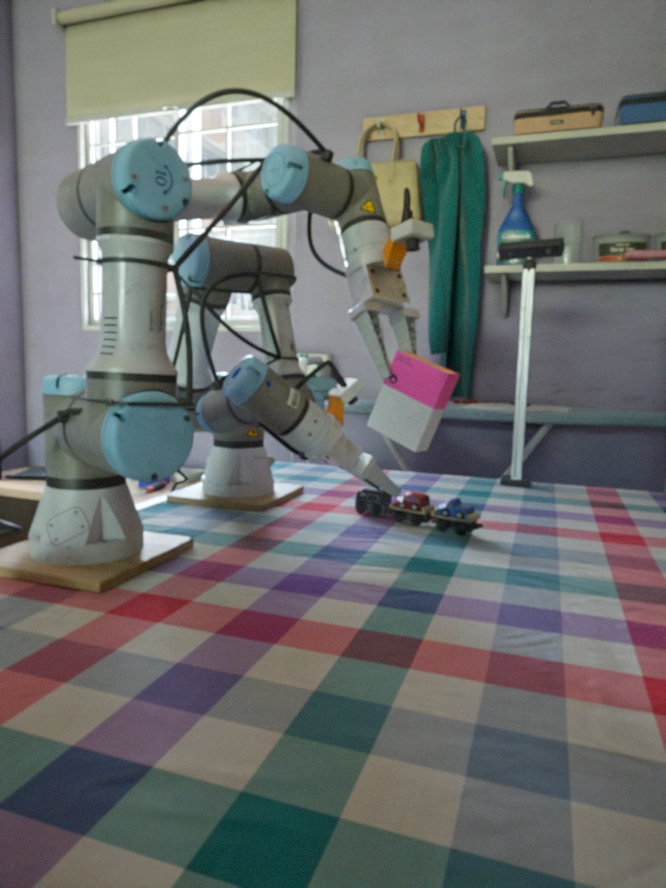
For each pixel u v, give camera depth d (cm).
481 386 203.0
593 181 185.7
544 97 187.6
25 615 58.2
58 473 69.5
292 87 211.3
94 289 252.3
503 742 40.4
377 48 202.3
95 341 251.6
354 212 76.7
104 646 52.4
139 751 38.5
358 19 203.3
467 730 41.6
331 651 52.5
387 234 77.0
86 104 238.9
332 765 37.6
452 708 44.2
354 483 126.3
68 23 235.8
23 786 35.1
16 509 243.7
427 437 73.1
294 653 52.0
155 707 43.4
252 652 52.0
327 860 30.4
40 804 33.7
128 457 58.7
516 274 181.8
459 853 31.1
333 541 84.9
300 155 70.3
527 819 33.5
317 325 219.5
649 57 177.6
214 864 30.0
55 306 256.3
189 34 222.0
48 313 257.9
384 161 205.5
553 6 184.2
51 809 33.4
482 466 205.7
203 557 76.6
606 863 30.7
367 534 88.8
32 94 248.7
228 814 33.3
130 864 29.9
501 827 32.9
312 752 38.8
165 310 62.9
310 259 217.7
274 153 71.5
